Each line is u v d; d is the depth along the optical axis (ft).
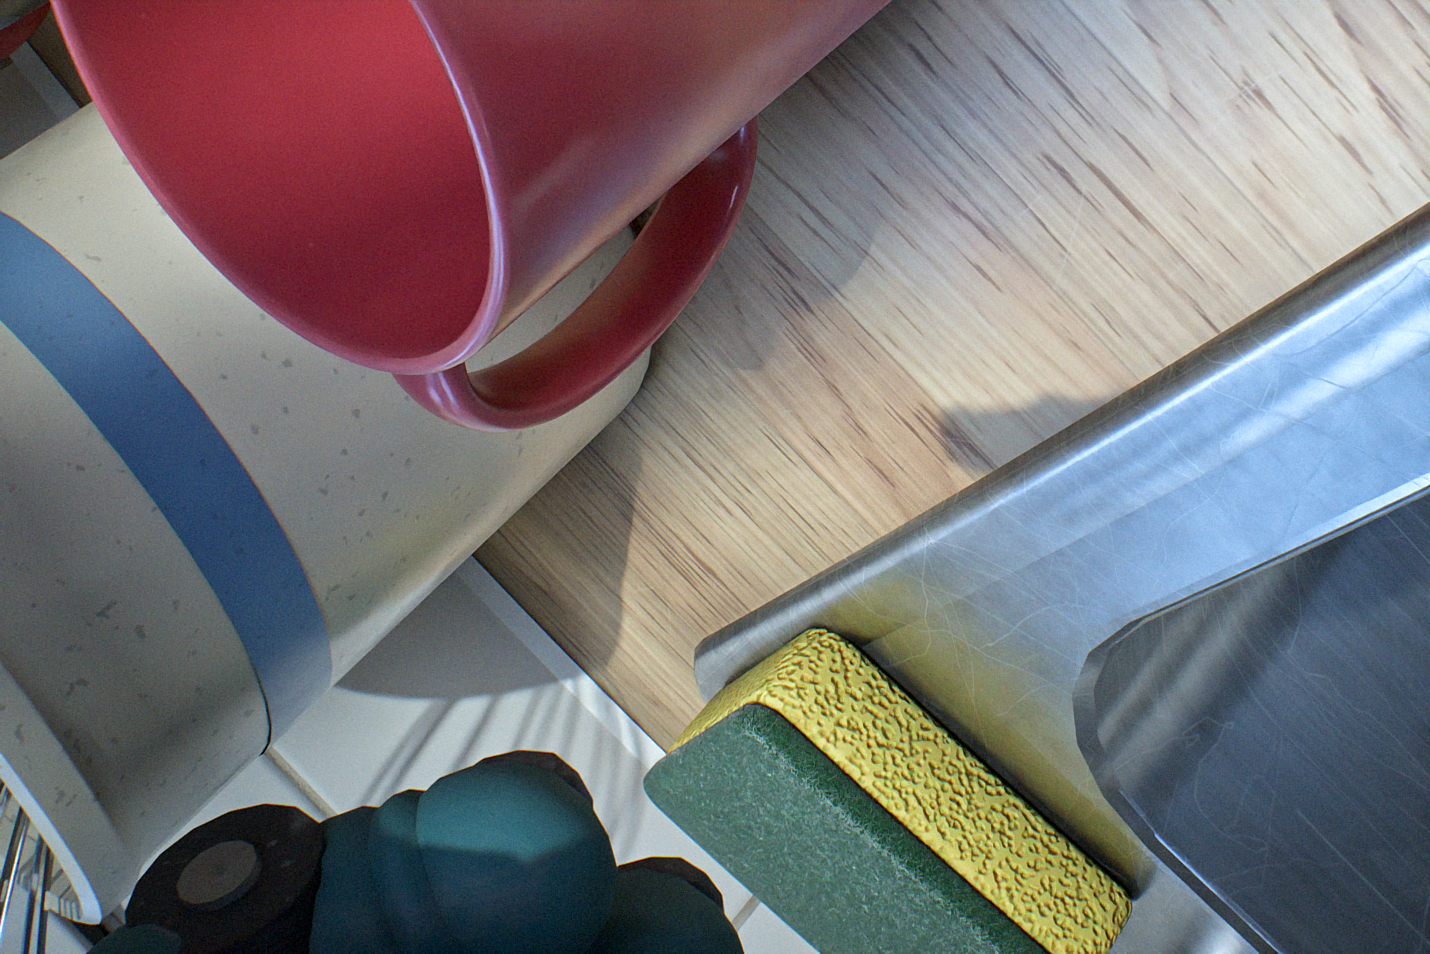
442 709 1.365
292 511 0.854
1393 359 0.804
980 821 1.128
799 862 1.156
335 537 0.878
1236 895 1.122
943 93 0.885
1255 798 1.167
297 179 0.739
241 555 0.827
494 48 0.548
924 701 1.163
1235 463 0.893
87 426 0.787
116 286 0.835
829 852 1.124
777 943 1.407
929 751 1.141
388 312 0.691
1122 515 0.959
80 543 0.763
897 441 1.045
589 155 0.596
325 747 1.296
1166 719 1.154
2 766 0.708
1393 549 1.336
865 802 1.097
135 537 0.784
